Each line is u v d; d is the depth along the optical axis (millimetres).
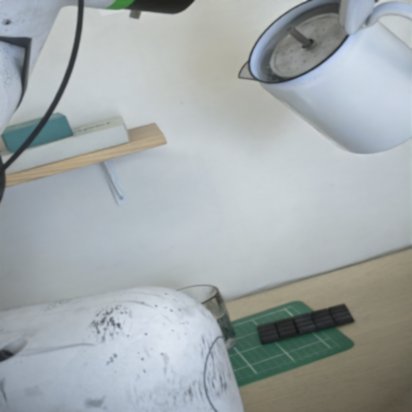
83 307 389
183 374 366
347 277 1443
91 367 359
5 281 1449
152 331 370
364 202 1499
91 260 1460
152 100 1432
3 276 1448
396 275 1397
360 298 1345
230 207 1474
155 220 1463
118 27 1409
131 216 1457
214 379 378
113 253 1463
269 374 1170
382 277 1404
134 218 1458
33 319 391
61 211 1443
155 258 1472
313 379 1129
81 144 1310
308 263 1504
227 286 1494
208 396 371
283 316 1349
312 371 1151
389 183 1499
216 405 373
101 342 365
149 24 1414
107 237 1458
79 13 682
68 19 1398
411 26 1463
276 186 1477
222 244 1482
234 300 1471
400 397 1027
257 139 1462
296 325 1289
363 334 1220
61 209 1442
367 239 1510
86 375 358
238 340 1304
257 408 1091
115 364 359
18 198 1431
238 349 1273
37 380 362
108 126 1328
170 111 1438
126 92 1426
